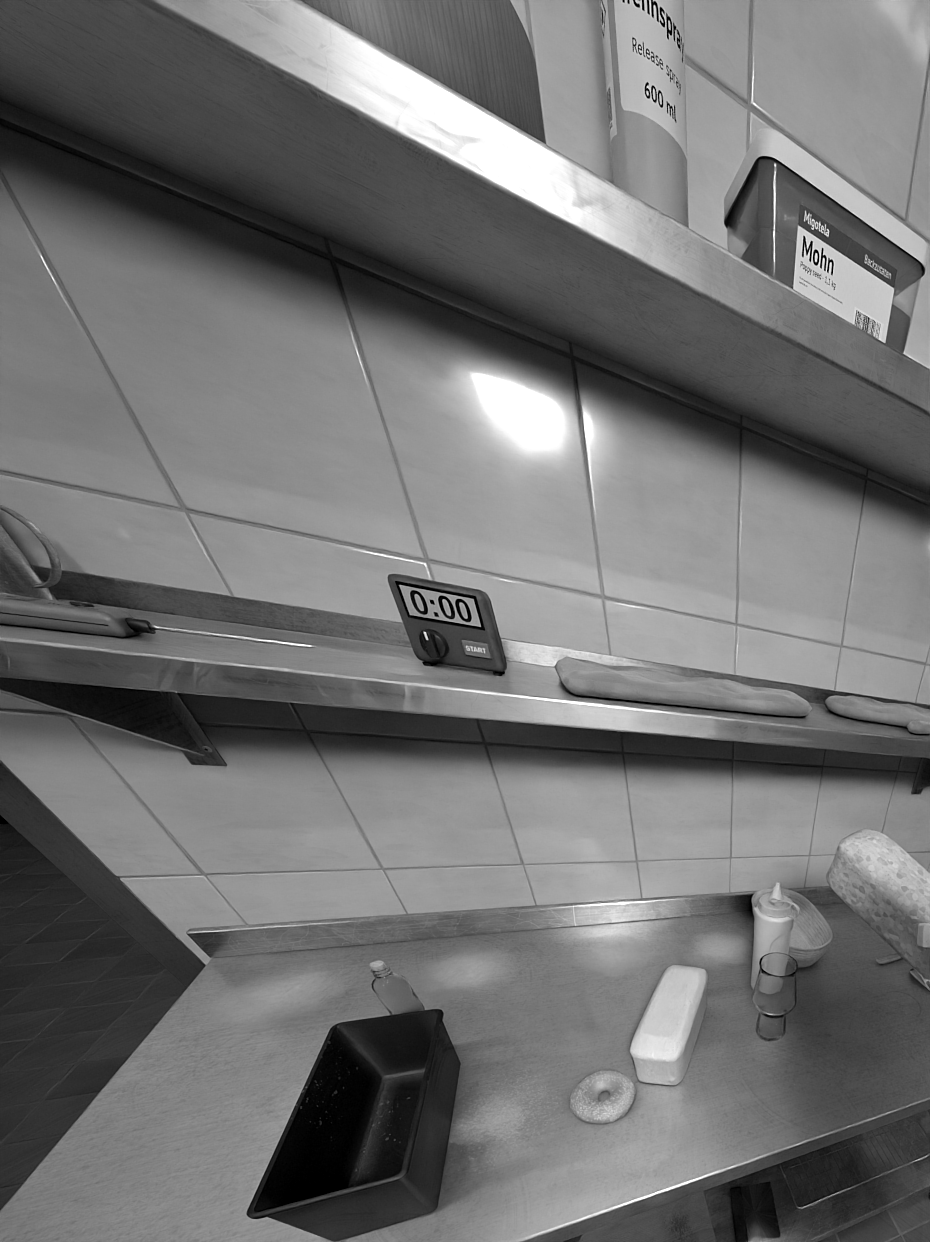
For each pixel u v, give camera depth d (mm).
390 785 651
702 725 562
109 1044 1427
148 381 401
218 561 474
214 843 613
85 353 383
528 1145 547
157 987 1618
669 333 419
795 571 689
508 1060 635
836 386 446
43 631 354
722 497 603
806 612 730
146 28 243
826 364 412
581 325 438
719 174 452
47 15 248
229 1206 449
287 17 245
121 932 1784
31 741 498
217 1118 510
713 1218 1103
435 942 797
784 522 646
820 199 401
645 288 364
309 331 417
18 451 397
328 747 599
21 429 392
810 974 915
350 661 453
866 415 490
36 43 267
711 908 1015
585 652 640
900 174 497
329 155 301
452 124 280
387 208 338
